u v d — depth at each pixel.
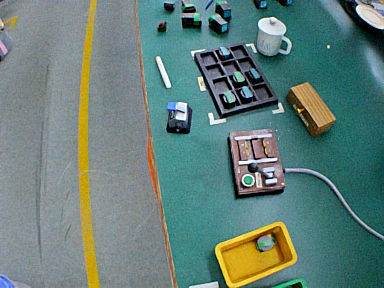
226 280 0.494
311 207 0.601
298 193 0.617
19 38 2.114
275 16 0.898
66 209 1.392
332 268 0.534
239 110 0.704
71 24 2.100
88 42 1.959
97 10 2.159
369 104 0.721
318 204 0.603
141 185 1.439
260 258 0.558
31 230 1.340
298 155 0.659
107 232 1.335
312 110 0.652
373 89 0.746
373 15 0.851
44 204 1.406
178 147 0.681
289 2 0.911
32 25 2.184
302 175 0.636
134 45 1.900
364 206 0.591
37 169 1.503
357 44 0.839
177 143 0.686
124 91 1.713
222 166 0.655
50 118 1.659
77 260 1.271
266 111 0.717
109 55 1.871
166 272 1.243
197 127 0.703
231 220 0.599
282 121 0.702
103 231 1.338
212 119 0.712
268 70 0.779
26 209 1.394
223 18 0.893
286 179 0.634
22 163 1.525
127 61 1.830
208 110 0.724
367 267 0.524
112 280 1.228
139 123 1.603
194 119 0.714
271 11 0.912
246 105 0.704
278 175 0.597
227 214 0.606
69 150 1.548
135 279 1.230
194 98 0.743
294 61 0.795
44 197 1.425
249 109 0.712
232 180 0.639
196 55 0.788
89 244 1.308
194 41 0.843
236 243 0.544
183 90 0.756
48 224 1.356
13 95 1.783
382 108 0.714
